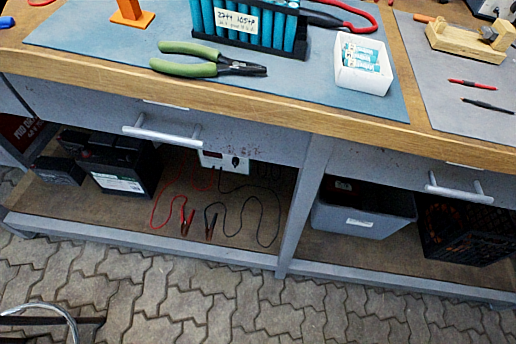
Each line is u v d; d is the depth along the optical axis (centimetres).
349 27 45.8
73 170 97.4
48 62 32.1
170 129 44.6
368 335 106.1
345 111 35.2
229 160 109.2
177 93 34.0
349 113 35.1
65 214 95.3
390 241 112.3
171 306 99.8
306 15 44.4
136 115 42.7
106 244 107.6
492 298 106.3
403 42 48.8
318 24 45.6
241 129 43.0
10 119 102.3
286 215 110.6
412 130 35.5
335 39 44.7
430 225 115.5
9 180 115.5
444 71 45.3
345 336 105.1
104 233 94.2
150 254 108.5
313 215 101.3
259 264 98.9
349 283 116.3
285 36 37.0
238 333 98.8
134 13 36.4
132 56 33.5
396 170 47.3
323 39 44.0
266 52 38.6
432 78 43.4
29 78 38.7
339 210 90.9
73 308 94.5
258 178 118.1
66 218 94.6
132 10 36.0
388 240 112.4
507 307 112.7
